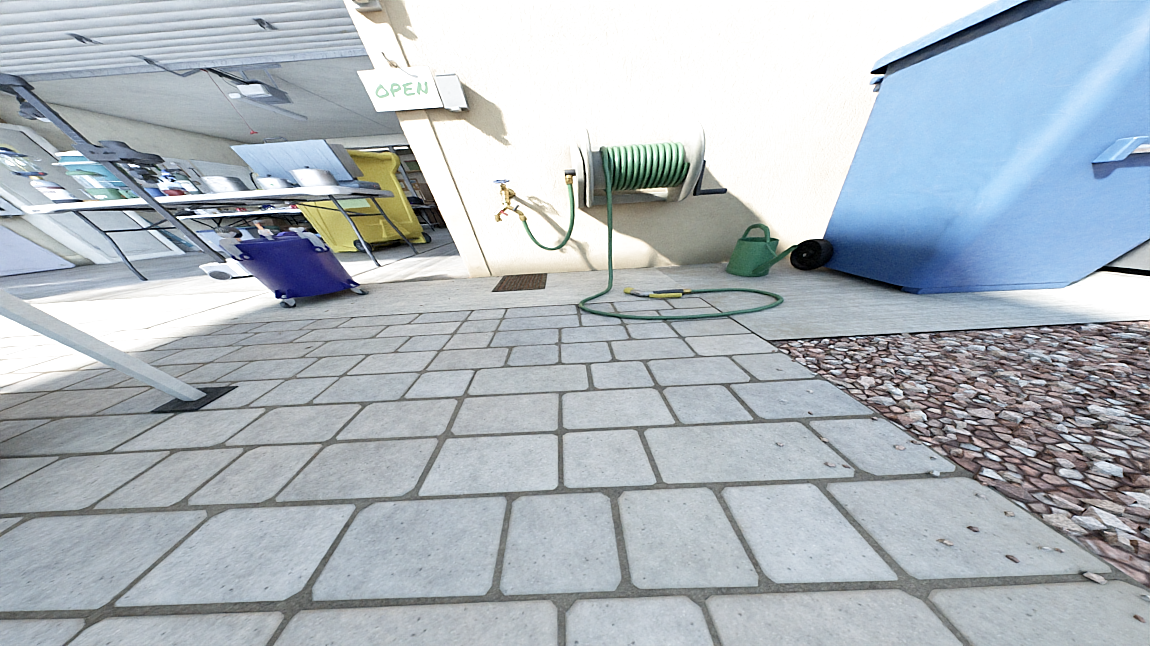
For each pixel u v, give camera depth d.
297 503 0.371
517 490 0.368
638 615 0.249
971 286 0.894
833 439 0.412
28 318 0.429
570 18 0.887
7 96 3.423
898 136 0.854
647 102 1.040
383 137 6.143
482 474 0.393
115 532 0.348
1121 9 0.490
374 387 0.610
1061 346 0.606
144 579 0.299
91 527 0.356
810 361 0.606
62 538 0.345
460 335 0.841
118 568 0.311
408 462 0.419
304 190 1.706
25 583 0.302
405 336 0.864
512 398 0.547
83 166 1.852
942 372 0.539
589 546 0.302
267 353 0.805
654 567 0.281
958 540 0.287
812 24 0.909
